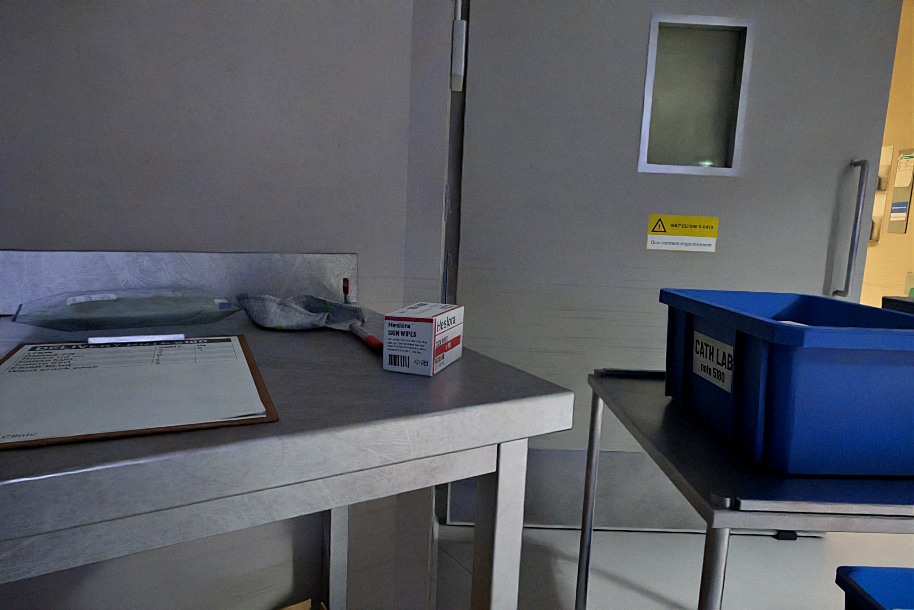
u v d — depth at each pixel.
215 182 0.906
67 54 0.787
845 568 1.176
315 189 0.990
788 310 1.070
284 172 0.959
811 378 0.708
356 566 1.137
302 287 0.980
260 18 0.907
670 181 1.925
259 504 0.441
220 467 0.385
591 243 1.948
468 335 1.983
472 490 2.060
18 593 0.846
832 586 1.834
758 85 1.888
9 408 0.420
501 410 0.504
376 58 1.013
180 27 0.852
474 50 1.854
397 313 0.588
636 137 1.903
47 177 0.795
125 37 0.819
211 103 0.888
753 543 2.067
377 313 0.936
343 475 0.474
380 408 0.472
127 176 0.844
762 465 0.768
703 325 0.914
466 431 0.487
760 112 1.900
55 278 0.798
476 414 0.490
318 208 0.997
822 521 0.641
